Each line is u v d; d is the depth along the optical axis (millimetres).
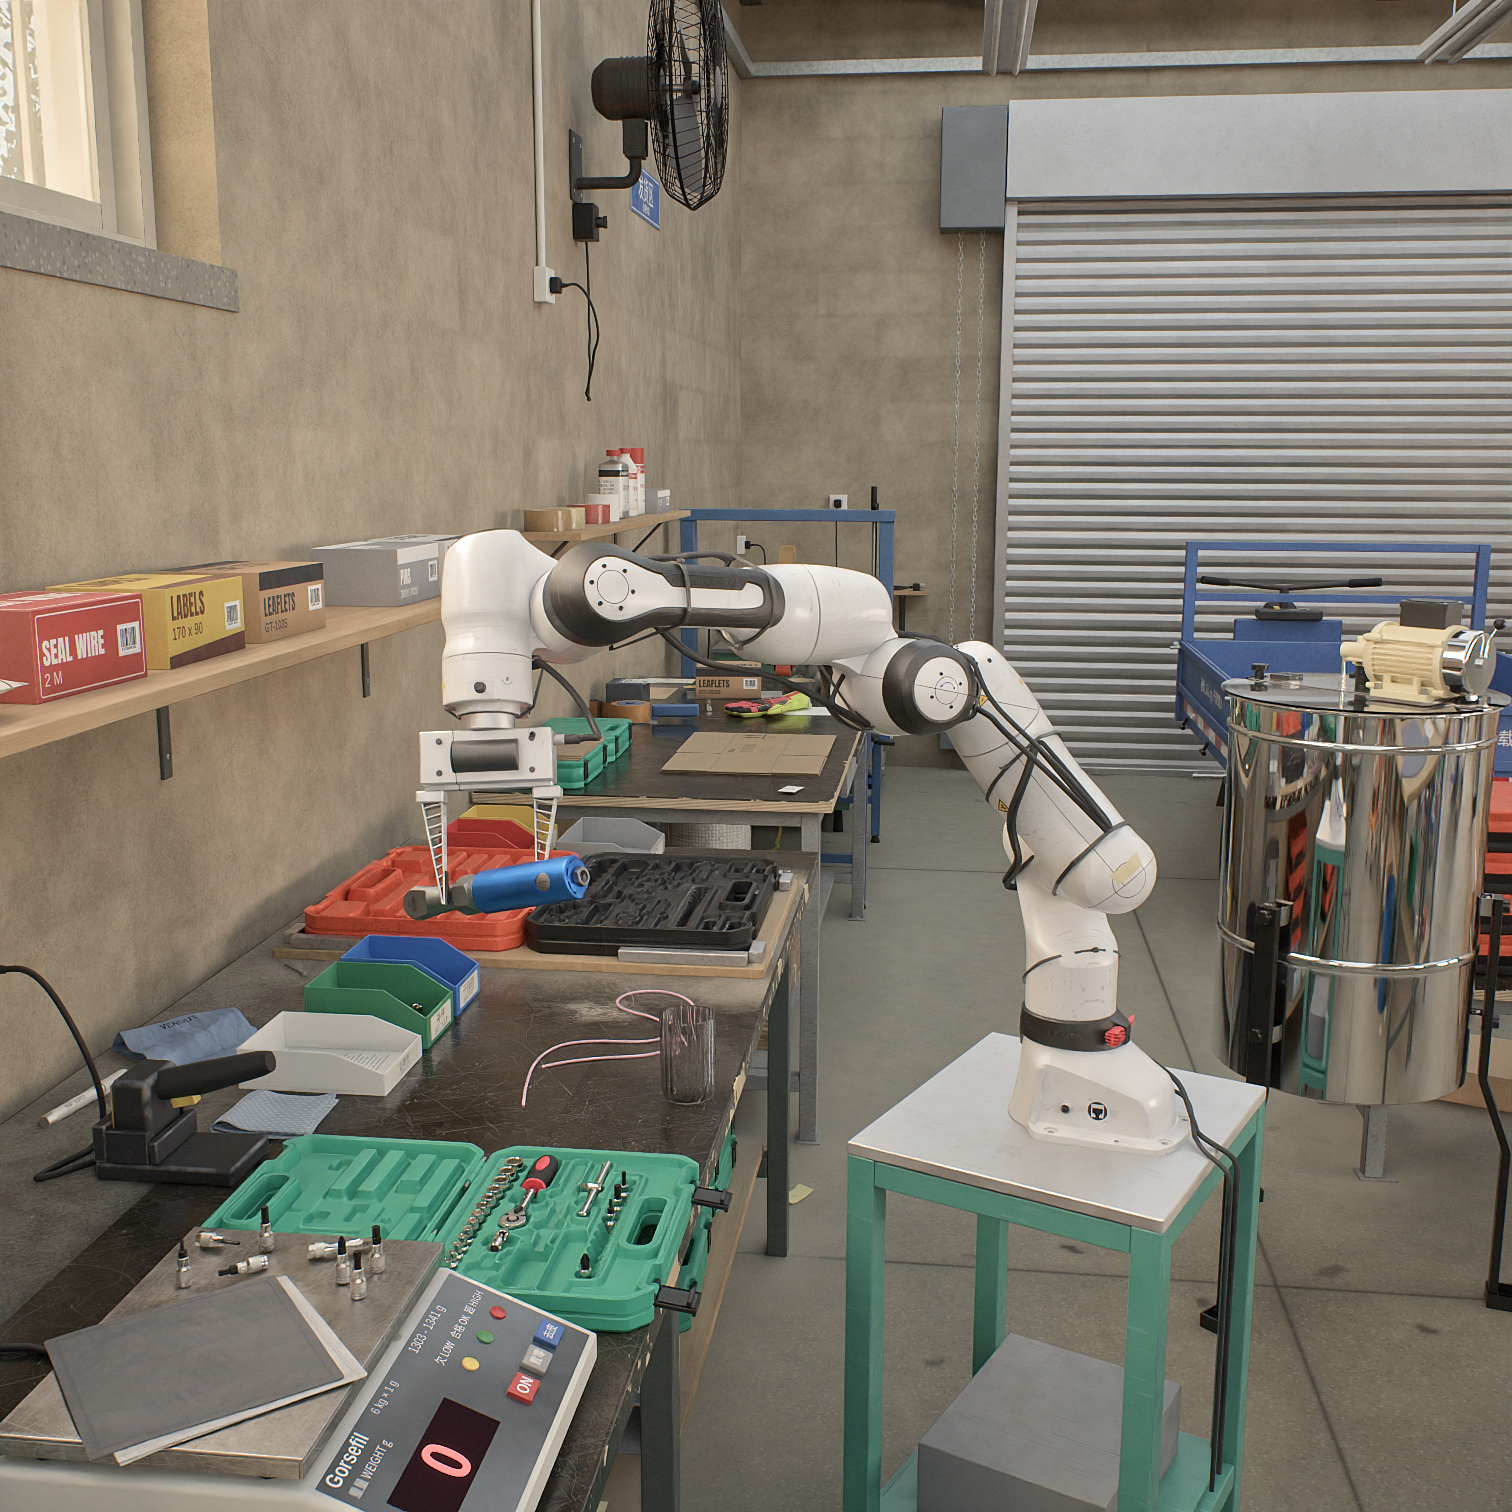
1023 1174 1829
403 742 3133
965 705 1737
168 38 2267
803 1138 3640
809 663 1750
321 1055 1871
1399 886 2701
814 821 3502
